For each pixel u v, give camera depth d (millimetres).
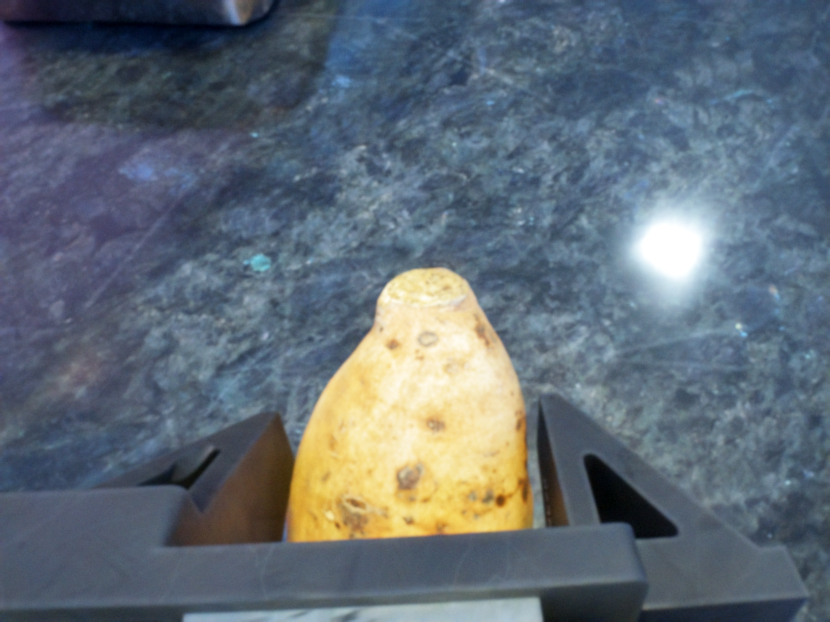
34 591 68
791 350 323
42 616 68
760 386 314
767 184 379
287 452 129
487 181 387
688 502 99
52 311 350
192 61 454
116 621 69
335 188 388
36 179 401
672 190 378
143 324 344
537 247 361
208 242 371
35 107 436
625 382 317
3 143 420
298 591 66
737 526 280
